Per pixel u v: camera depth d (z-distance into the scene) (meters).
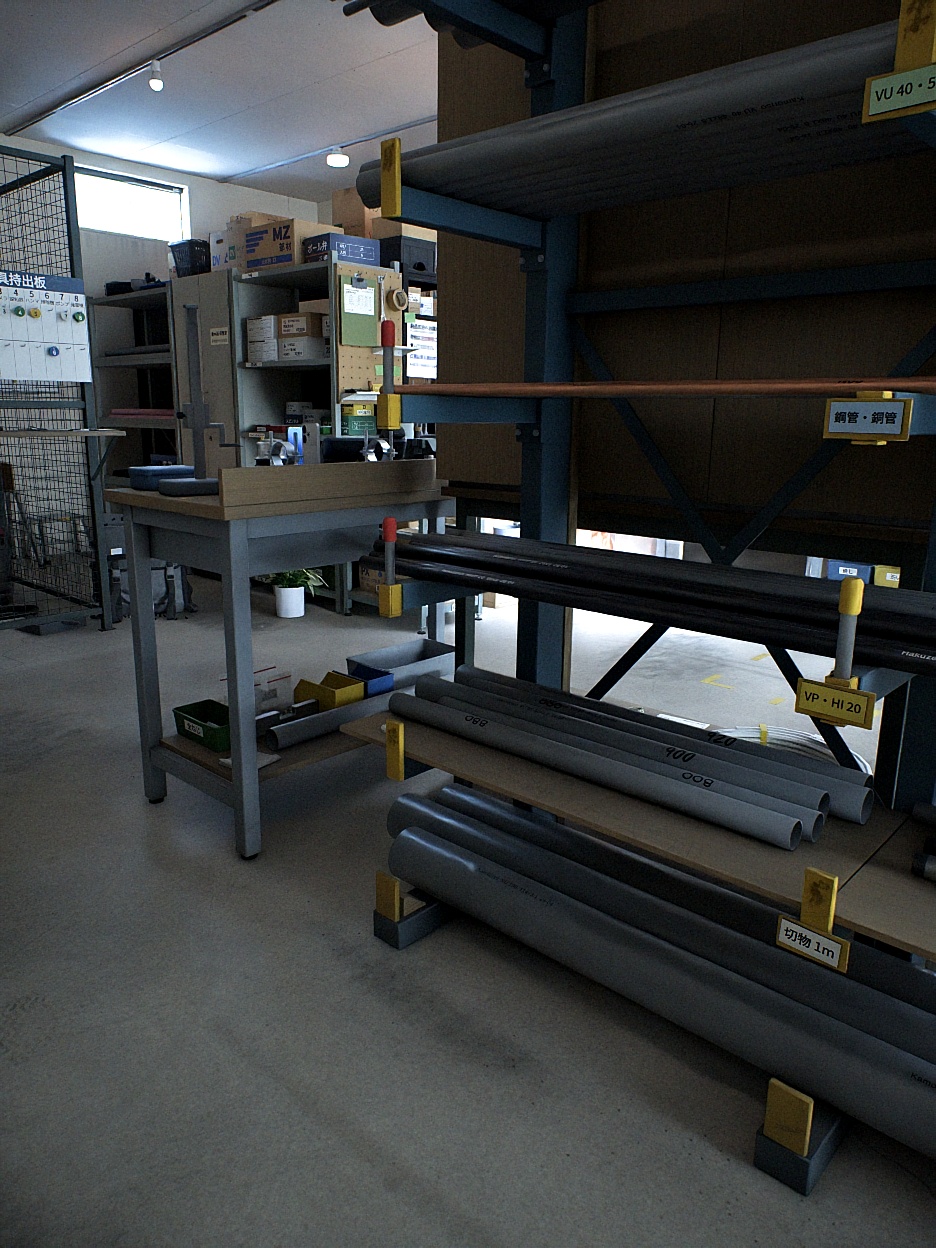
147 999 1.601
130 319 6.522
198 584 5.357
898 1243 1.145
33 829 2.238
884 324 1.491
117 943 1.767
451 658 2.902
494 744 1.688
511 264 1.998
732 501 1.727
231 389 4.994
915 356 1.400
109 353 6.033
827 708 1.077
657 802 1.456
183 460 5.469
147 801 2.404
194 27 4.090
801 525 1.661
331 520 2.110
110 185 6.336
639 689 3.422
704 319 1.706
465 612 2.337
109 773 2.584
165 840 2.189
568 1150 1.284
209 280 4.969
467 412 1.669
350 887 1.983
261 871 2.047
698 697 3.334
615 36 1.738
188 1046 1.484
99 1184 1.219
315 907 1.902
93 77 4.727
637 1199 1.205
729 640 4.176
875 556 1.608
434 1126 1.324
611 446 1.895
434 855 1.798
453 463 2.218
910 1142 1.189
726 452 1.720
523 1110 1.356
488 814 1.992
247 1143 1.290
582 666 3.723
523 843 1.832
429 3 1.453
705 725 2.422
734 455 1.709
